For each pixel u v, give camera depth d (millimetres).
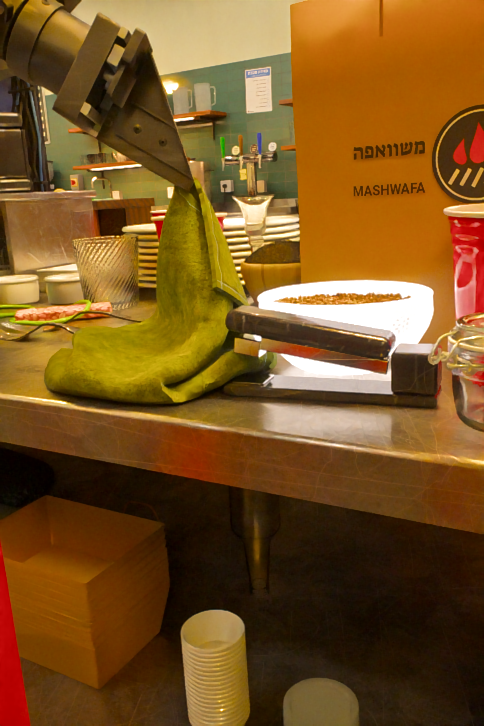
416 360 424
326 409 438
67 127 5812
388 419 412
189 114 4907
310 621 827
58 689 736
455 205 537
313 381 475
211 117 5045
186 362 471
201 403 466
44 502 889
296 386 466
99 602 703
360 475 376
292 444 394
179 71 5132
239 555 989
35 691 735
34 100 1324
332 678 728
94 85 457
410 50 532
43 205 1143
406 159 552
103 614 706
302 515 1100
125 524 826
